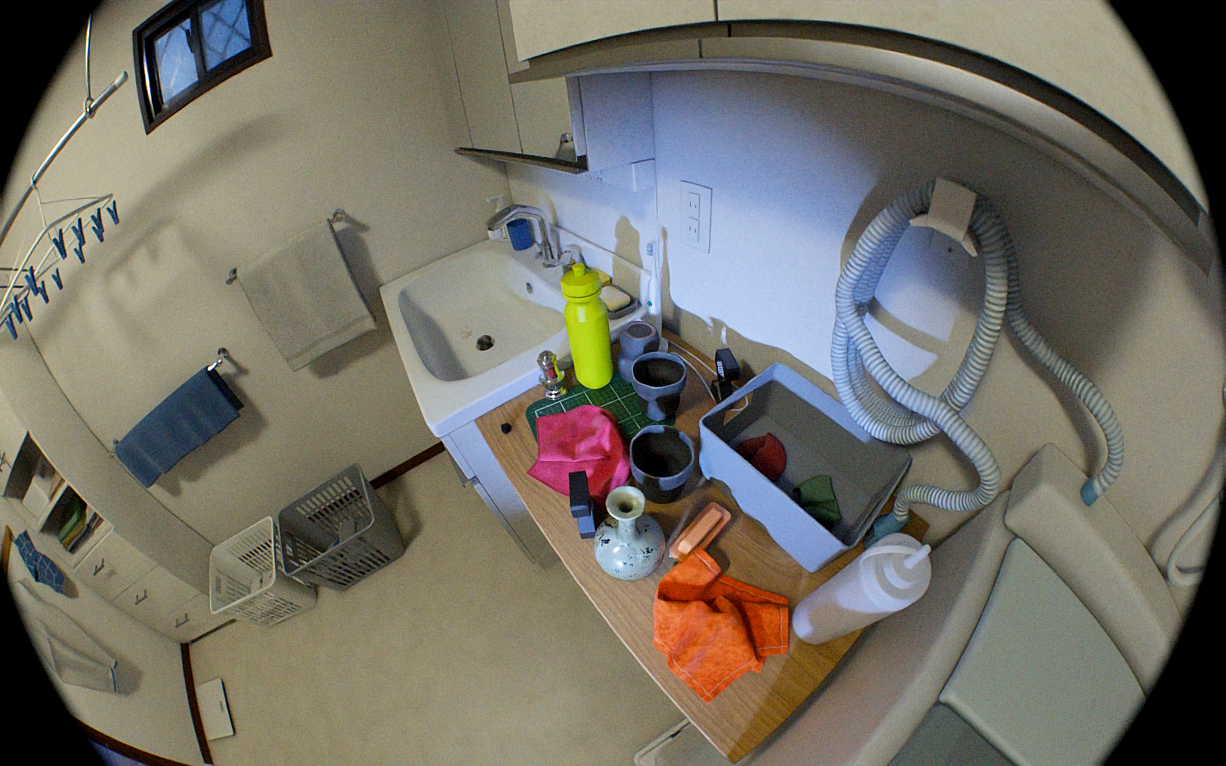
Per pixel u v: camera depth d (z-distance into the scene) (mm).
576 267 572
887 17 97
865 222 370
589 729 828
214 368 786
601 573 476
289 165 730
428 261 1179
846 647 348
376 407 1338
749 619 391
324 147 769
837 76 186
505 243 1204
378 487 1524
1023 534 210
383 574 1225
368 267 1058
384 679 922
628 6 218
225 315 799
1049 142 68
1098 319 148
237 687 738
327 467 1311
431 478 1552
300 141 712
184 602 733
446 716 848
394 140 888
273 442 1101
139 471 633
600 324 623
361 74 707
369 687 891
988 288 208
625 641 405
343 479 1254
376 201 962
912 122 254
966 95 85
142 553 559
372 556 1166
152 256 532
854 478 510
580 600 1146
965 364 273
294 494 1255
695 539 451
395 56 730
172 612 689
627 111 526
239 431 984
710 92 443
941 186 193
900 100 249
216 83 427
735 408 659
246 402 966
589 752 772
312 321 957
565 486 579
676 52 203
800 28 150
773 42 148
